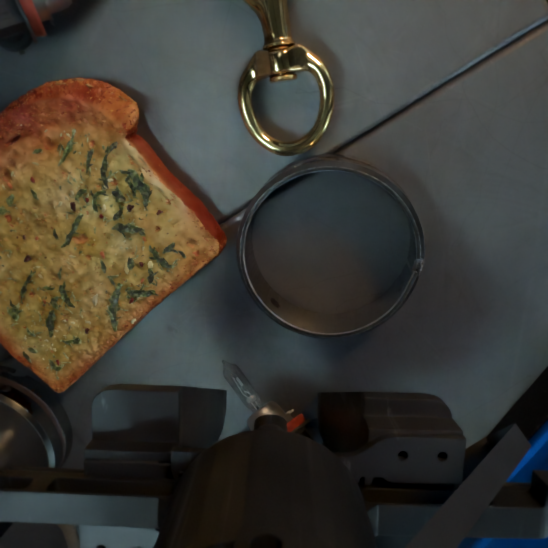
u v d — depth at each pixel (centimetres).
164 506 15.3
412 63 19.6
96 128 20.5
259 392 25.7
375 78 19.9
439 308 23.0
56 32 20.6
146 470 16.6
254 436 14.5
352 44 19.6
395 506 15.5
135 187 21.1
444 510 12.2
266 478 12.1
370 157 21.0
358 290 23.1
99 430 17.3
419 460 16.0
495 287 22.4
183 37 20.1
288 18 18.8
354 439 18.4
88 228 22.1
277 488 11.7
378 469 16.0
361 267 22.7
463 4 18.7
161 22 20.0
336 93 20.3
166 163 22.0
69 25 20.4
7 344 24.8
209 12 19.7
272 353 24.8
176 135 21.6
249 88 19.6
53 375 25.1
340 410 20.2
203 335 24.9
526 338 23.1
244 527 10.3
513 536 15.6
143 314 23.3
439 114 20.1
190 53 20.3
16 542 31.8
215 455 14.0
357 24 19.3
